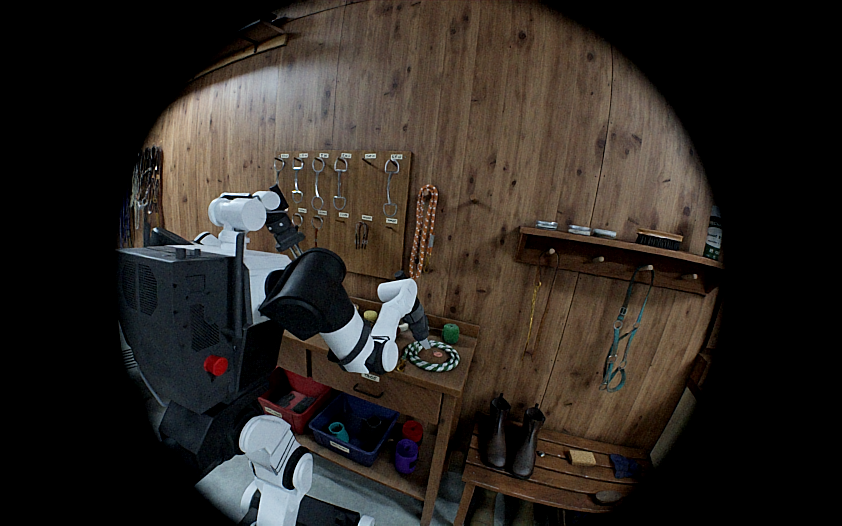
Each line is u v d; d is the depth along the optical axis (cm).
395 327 77.0
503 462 101.4
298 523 93.4
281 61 129.6
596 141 93.7
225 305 44.1
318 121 130.3
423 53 106.6
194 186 174.2
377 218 129.2
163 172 186.2
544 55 92.1
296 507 83.5
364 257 136.5
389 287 86.5
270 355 56.5
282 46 127.4
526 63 95.0
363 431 139.9
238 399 53.8
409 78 111.2
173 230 194.7
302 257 51.0
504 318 121.3
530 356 121.1
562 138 97.6
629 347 105.5
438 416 93.8
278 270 51.1
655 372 103.4
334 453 127.6
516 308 118.5
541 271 111.5
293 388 167.1
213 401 44.5
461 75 104.1
